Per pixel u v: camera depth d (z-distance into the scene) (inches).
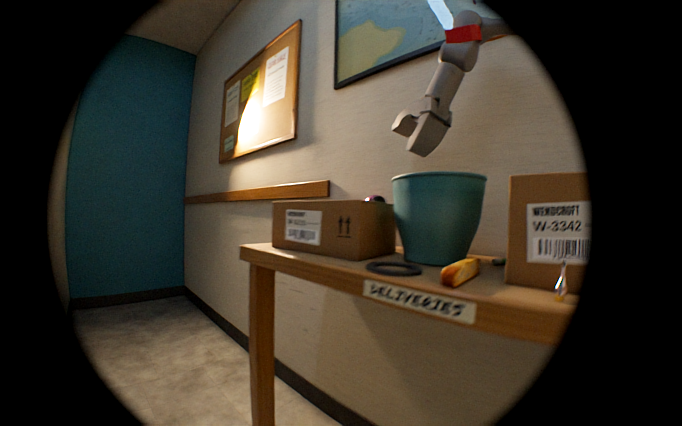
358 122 32.16
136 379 38.23
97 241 67.23
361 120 31.81
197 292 77.10
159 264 81.31
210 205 68.80
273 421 26.16
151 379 39.26
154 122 78.11
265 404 25.35
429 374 24.75
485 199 21.60
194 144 81.14
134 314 66.15
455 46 18.24
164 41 75.74
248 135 52.40
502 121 20.36
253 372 24.85
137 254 76.08
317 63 37.94
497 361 20.11
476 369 21.40
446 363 23.55
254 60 51.93
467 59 18.00
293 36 41.93
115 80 67.32
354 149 32.60
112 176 69.86
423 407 24.89
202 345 53.88
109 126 67.98
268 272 25.42
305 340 39.21
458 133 23.28
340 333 33.94
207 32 73.82
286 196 42.07
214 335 59.23
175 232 85.20
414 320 26.34
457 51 18.16
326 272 16.05
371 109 30.70
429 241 16.24
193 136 82.39
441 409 23.42
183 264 87.46
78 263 62.94
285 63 43.34
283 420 33.62
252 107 51.63
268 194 46.09
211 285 68.07
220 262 63.40
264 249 22.20
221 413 33.84
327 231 19.49
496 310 9.18
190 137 84.98
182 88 84.00
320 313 36.82
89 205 65.31
